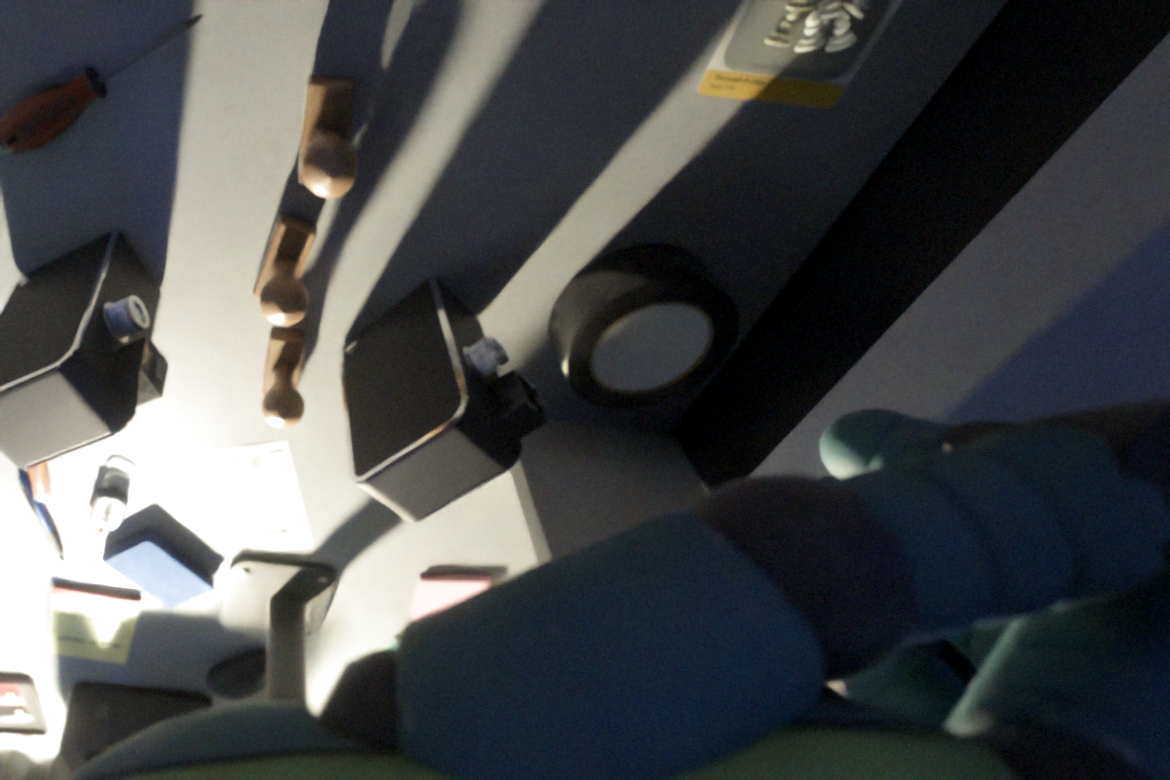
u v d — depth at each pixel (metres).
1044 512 0.066
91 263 0.465
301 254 0.480
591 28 0.394
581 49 0.402
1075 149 0.197
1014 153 0.380
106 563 0.737
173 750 0.078
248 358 0.565
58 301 0.448
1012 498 0.067
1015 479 0.068
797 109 0.422
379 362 0.499
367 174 0.456
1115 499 0.065
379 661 0.081
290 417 0.512
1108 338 0.202
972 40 0.394
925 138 0.425
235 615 0.822
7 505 0.703
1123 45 0.339
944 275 0.229
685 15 0.389
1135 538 0.064
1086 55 0.353
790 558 0.068
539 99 0.421
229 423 0.616
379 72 0.413
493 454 0.424
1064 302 0.196
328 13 0.393
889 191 0.444
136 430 0.625
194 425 0.619
